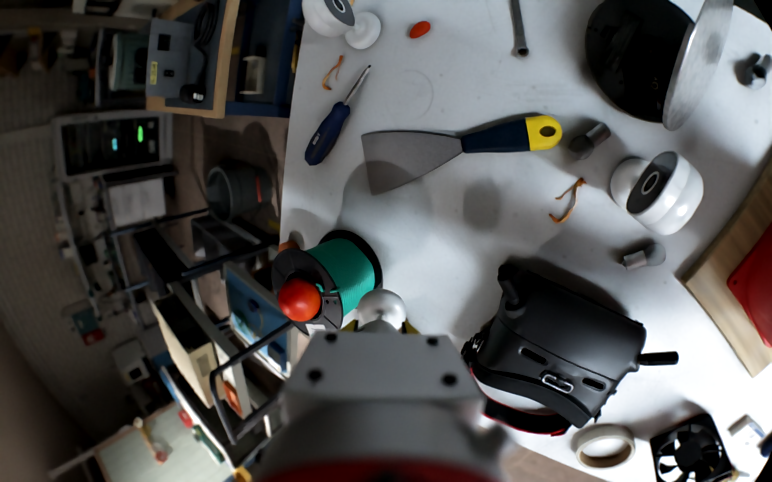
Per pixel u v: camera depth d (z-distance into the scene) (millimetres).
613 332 179
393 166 320
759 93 77
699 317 161
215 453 1462
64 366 2049
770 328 79
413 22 254
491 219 278
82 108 1654
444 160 282
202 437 1535
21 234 1440
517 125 223
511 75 222
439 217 311
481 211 282
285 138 1404
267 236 1733
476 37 227
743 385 121
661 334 191
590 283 232
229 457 1627
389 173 326
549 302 212
